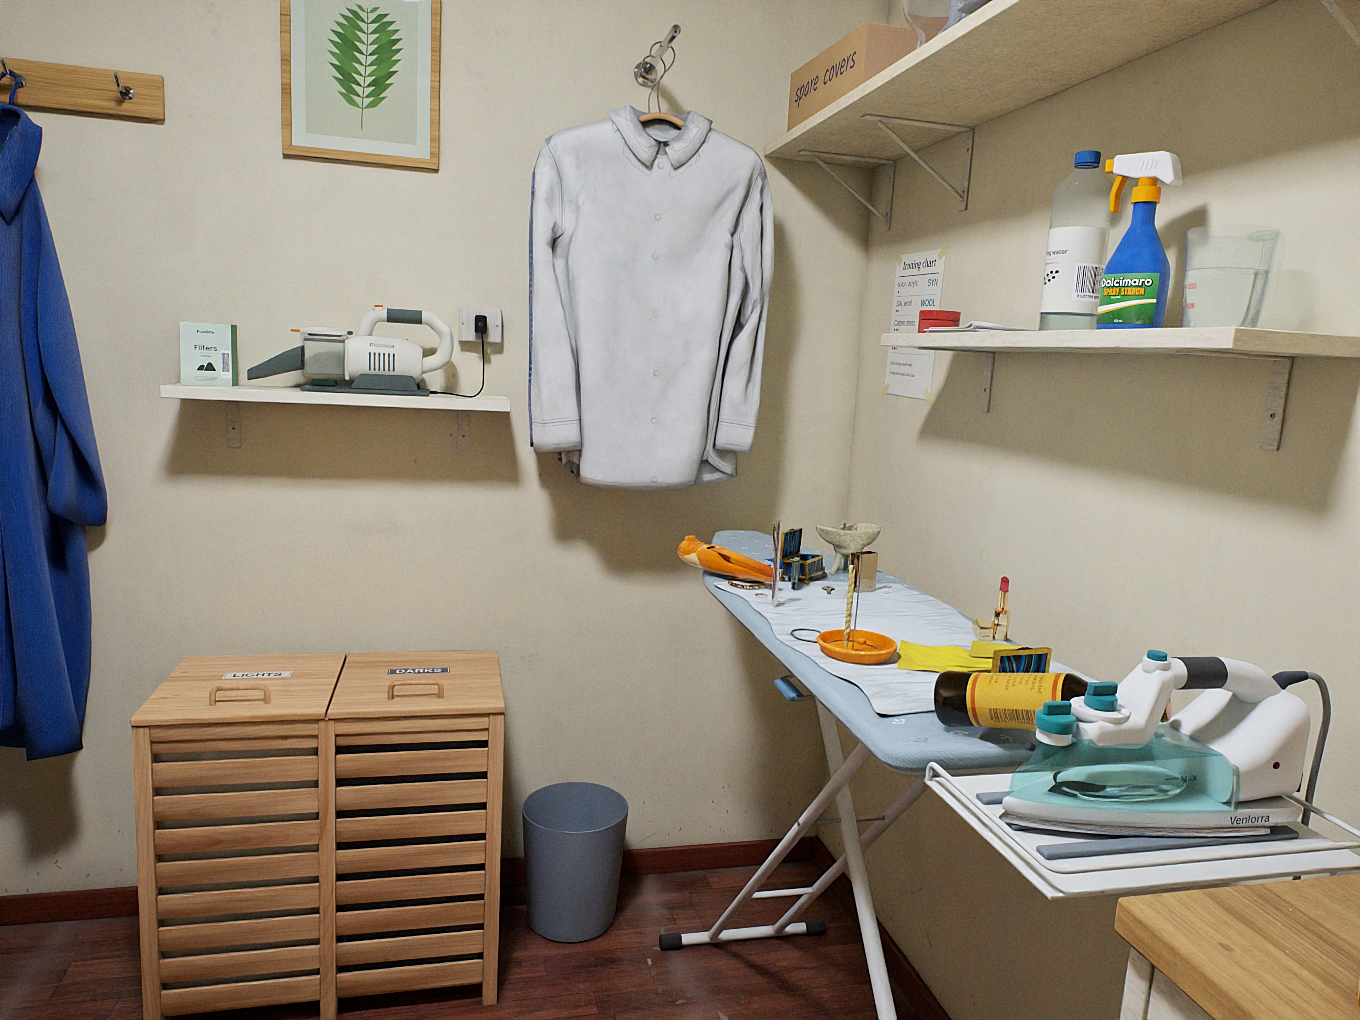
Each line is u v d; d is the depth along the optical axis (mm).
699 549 1714
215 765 1628
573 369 1871
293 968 1723
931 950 1844
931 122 1713
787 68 2074
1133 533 1313
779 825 2391
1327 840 872
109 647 1944
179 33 1790
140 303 1851
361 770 1690
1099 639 1379
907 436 1977
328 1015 1747
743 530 2233
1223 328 950
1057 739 843
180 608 1964
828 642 1310
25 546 1728
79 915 2007
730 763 2329
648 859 2304
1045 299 1325
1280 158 1087
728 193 1907
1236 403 1143
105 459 1883
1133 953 683
